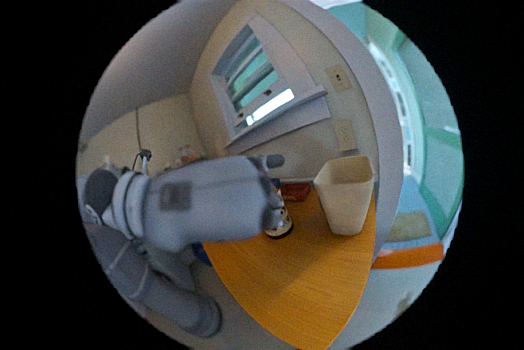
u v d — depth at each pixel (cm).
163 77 60.0
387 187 27.9
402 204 67.9
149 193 7.0
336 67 23.6
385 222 30.7
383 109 19.7
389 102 16.7
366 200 14.7
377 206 33.0
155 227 5.8
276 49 30.6
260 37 29.0
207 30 31.9
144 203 6.2
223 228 8.2
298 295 11.8
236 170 11.8
